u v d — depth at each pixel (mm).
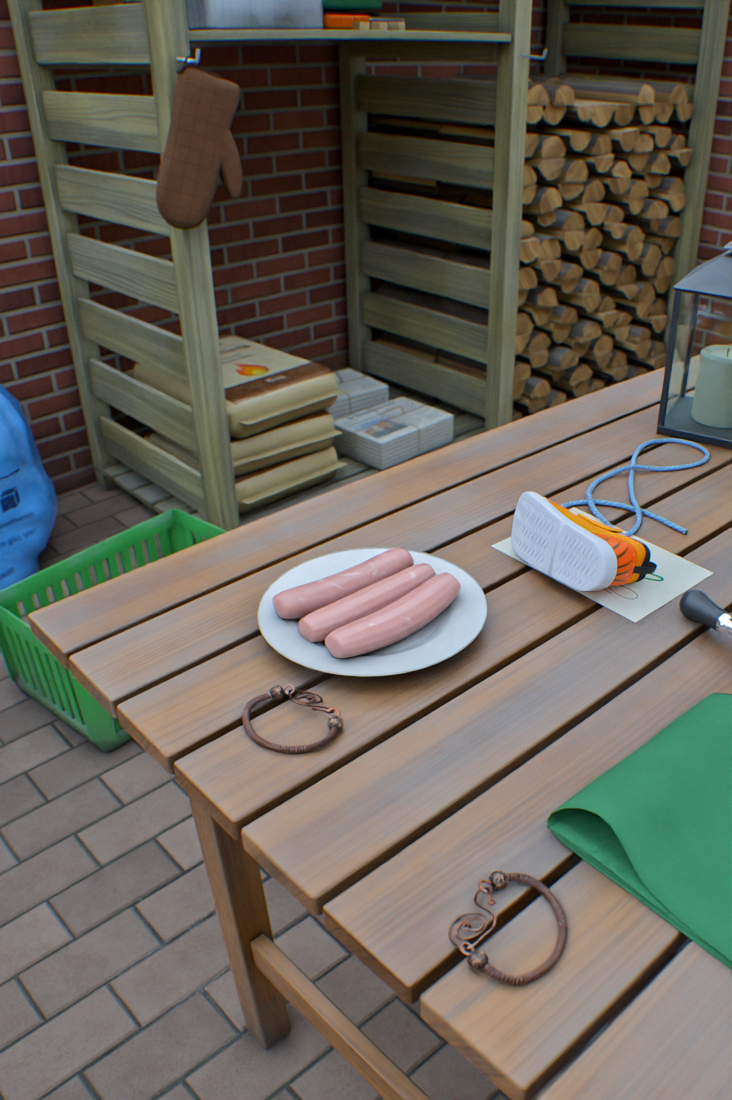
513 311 2559
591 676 731
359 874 569
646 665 749
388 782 628
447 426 2700
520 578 849
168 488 2319
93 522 2448
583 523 834
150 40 1562
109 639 754
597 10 3001
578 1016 483
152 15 1527
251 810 603
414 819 600
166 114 1622
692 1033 475
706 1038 472
